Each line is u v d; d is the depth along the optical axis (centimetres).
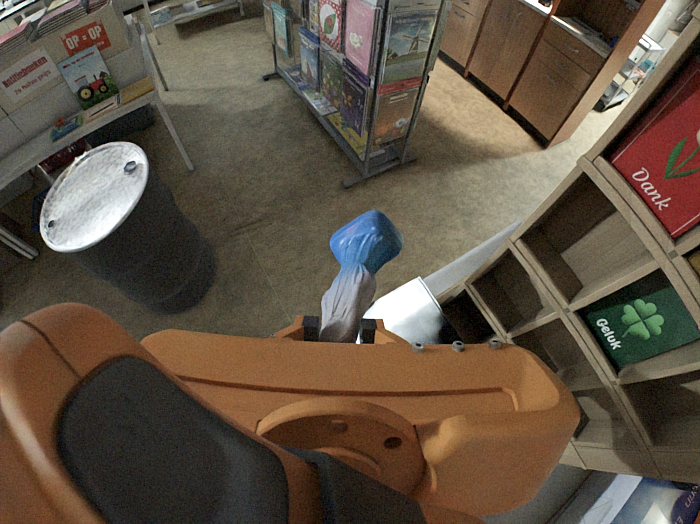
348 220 170.4
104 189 86.3
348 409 8.5
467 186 187.9
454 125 213.8
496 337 30.5
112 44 104.3
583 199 18.2
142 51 142.7
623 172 12.8
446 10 101.8
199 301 143.9
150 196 90.8
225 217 166.5
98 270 88.9
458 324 38.7
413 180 186.4
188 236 122.3
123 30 105.5
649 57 317.5
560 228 21.1
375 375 12.3
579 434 24.0
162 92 217.2
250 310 144.8
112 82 117.1
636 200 12.2
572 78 161.9
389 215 173.7
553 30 153.7
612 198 13.3
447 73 247.5
